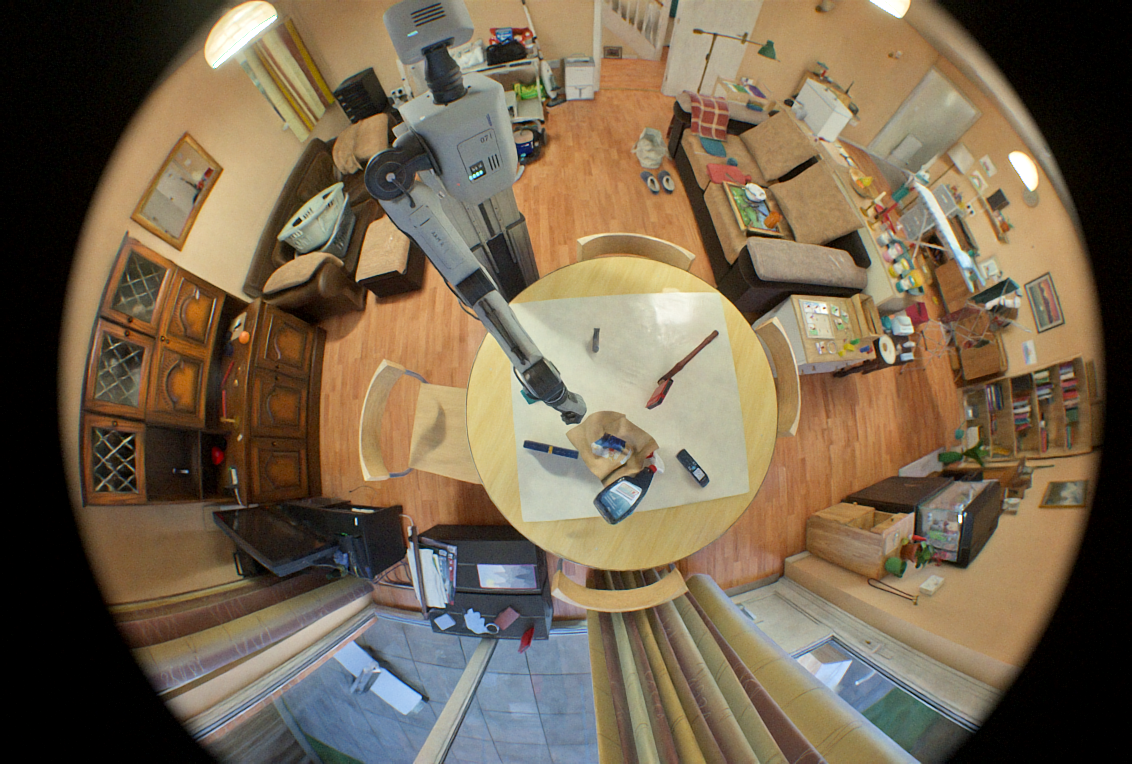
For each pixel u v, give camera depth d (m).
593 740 1.330
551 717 1.389
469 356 1.870
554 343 1.093
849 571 1.160
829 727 0.283
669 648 0.804
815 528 1.546
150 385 0.466
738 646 0.844
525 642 1.155
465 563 1.344
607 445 0.967
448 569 1.319
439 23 0.186
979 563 0.474
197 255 0.815
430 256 0.570
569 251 2.004
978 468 1.177
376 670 1.286
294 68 0.907
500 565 1.345
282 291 1.406
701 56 1.833
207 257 0.908
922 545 0.797
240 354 1.141
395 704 1.275
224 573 0.829
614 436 0.964
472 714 1.372
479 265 0.649
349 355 1.878
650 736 0.430
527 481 1.006
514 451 1.032
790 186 1.440
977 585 0.381
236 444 1.041
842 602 0.995
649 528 0.982
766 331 1.131
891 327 1.292
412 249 1.756
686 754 0.350
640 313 1.114
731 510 0.989
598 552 0.968
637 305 1.120
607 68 2.587
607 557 0.964
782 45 1.450
